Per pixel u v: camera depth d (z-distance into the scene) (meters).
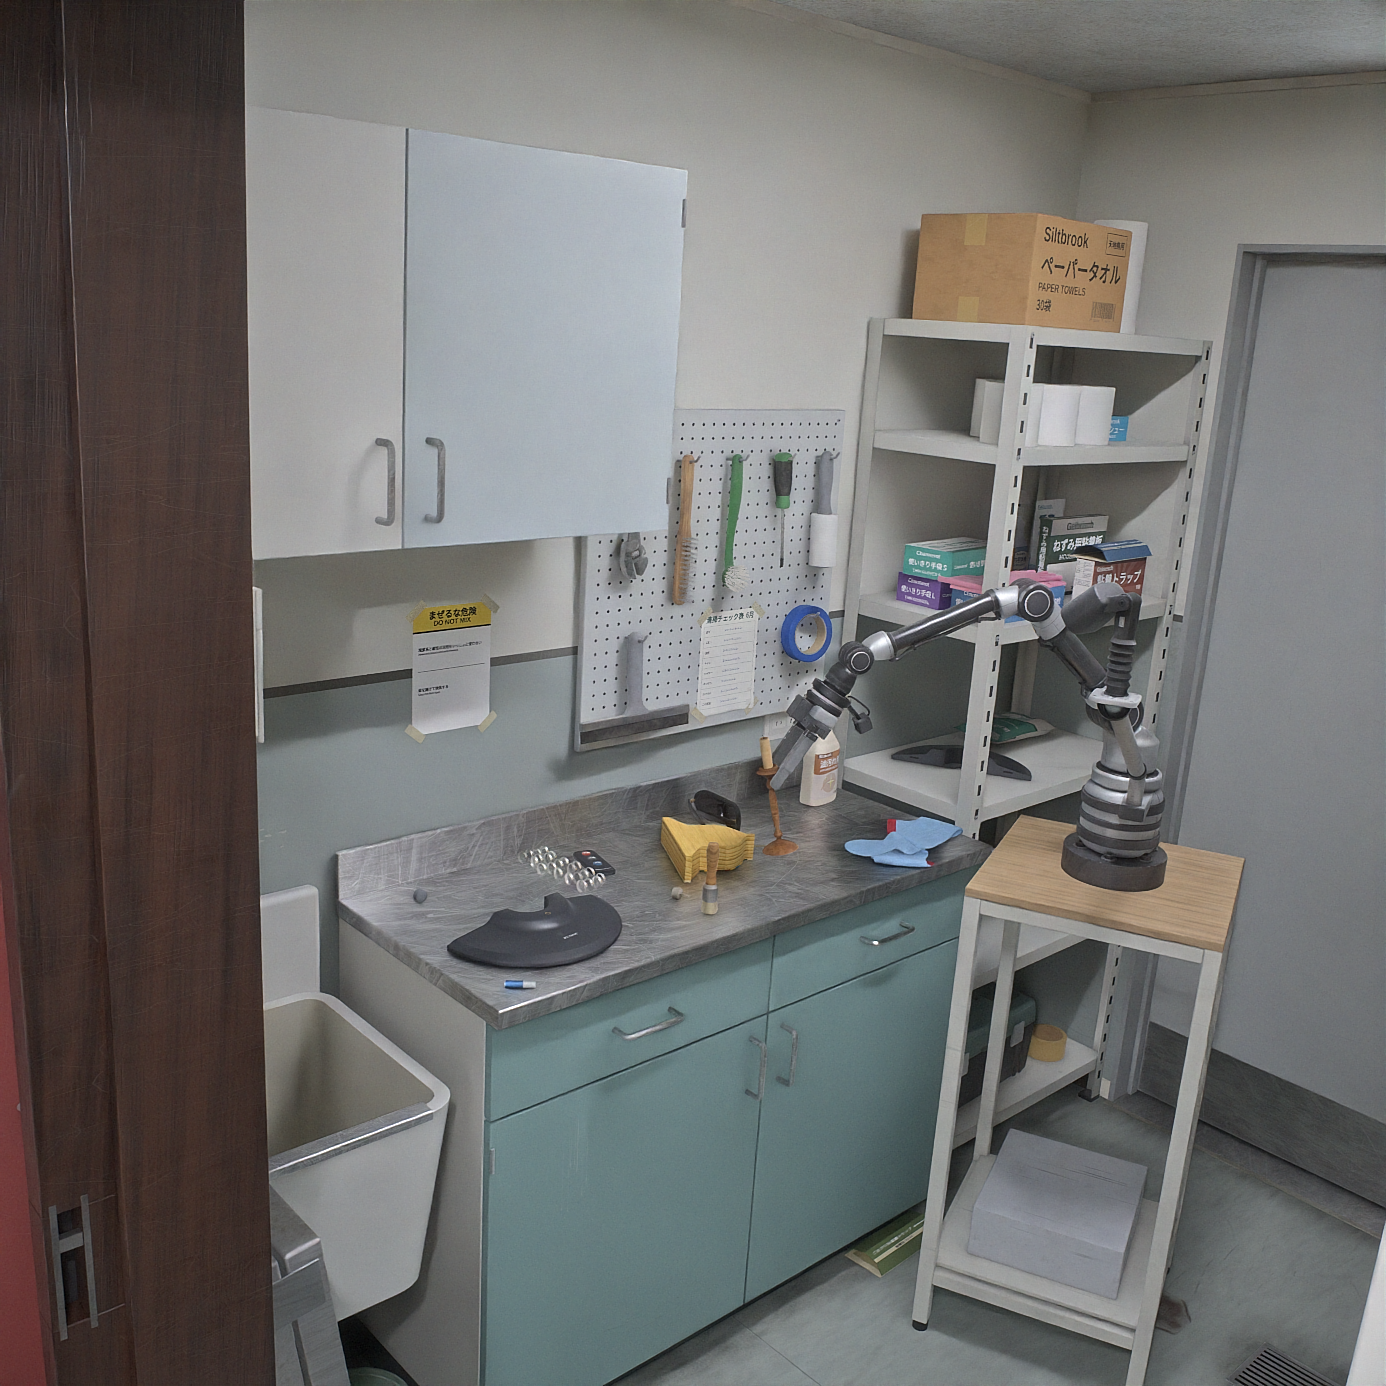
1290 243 2.763
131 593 1.012
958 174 2.813
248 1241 1.212
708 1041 2.217
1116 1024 3.314
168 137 0.954
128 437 0.984
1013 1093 3.136
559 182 1.834
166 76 0.943
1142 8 2.250
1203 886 2.367
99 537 0.987
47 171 0.922
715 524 2.546
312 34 1.867
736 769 2.745
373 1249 1.874
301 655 2.077
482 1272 2.016
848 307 2.688
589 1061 2.046
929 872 2.485
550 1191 2.054
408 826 2.279
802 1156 2.466
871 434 2.756
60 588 0.993
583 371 1.933
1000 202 2.923
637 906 2.241
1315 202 2.714
